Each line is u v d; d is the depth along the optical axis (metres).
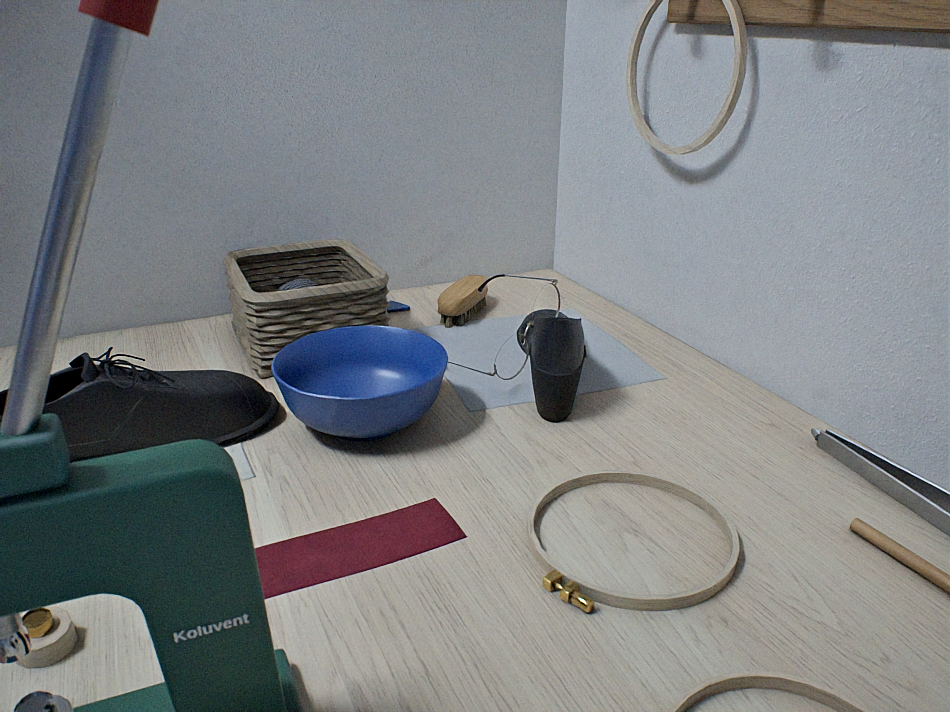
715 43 0.818
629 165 1.000
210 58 0.898
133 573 0.332
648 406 0.789
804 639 0.488
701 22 0.812
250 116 0.944
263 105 0.946
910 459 0.684
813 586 0.536
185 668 0.364
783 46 0.735
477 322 1.000
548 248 1.214
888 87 0.639
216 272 1.002
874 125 0.659
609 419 0.763
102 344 0.924
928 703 0.438
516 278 1.172
